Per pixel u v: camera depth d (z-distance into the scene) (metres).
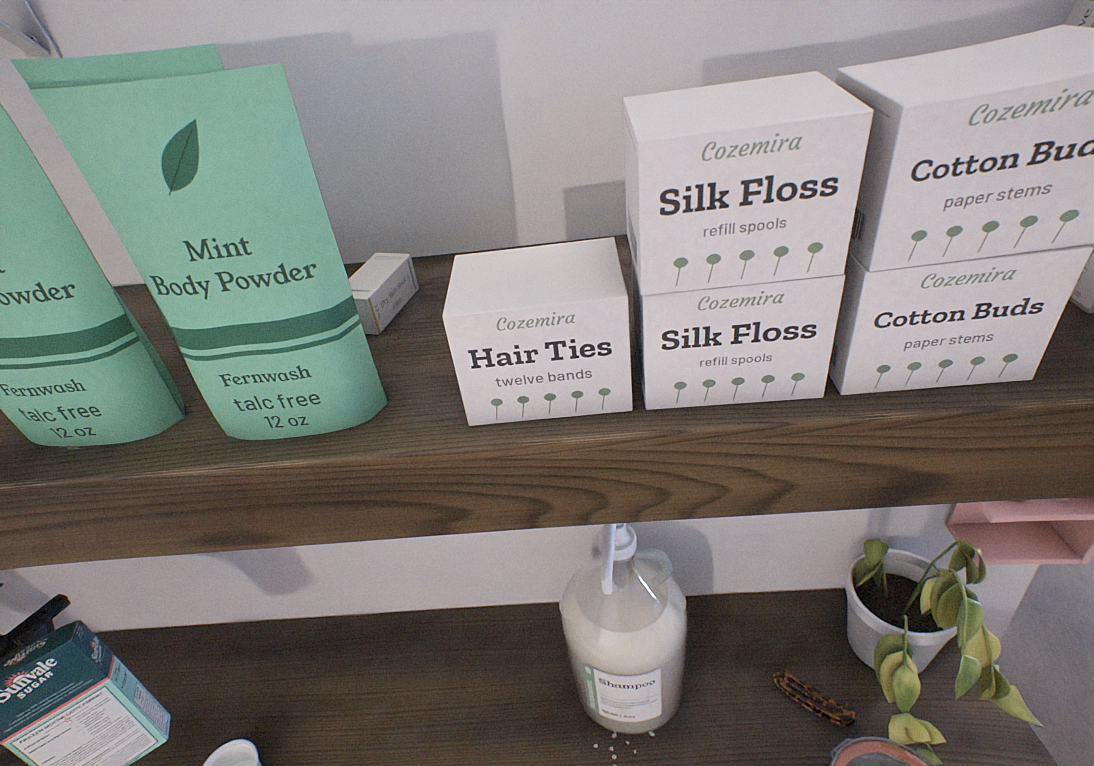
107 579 1.045
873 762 0.826
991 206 0.359
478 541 0.976
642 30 0.568
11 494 0.475
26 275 0.423
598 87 0.596
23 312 0.436
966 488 0.453
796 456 0.439
